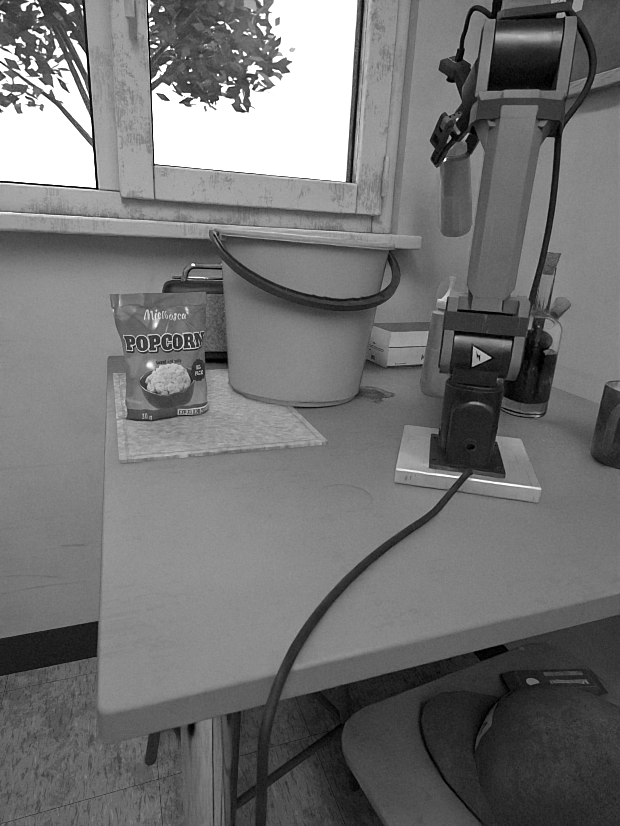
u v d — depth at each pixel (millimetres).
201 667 321
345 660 337
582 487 592
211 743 387
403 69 1121
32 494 1112
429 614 377
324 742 915
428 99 1132
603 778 463
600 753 479
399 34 1096
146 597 379
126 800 964
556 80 488
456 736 587
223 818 419
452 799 540
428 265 1256
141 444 632
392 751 587
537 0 537
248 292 752
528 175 498
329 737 924
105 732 293
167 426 693
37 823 920
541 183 1054
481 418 553
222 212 1089
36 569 1166
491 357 558
